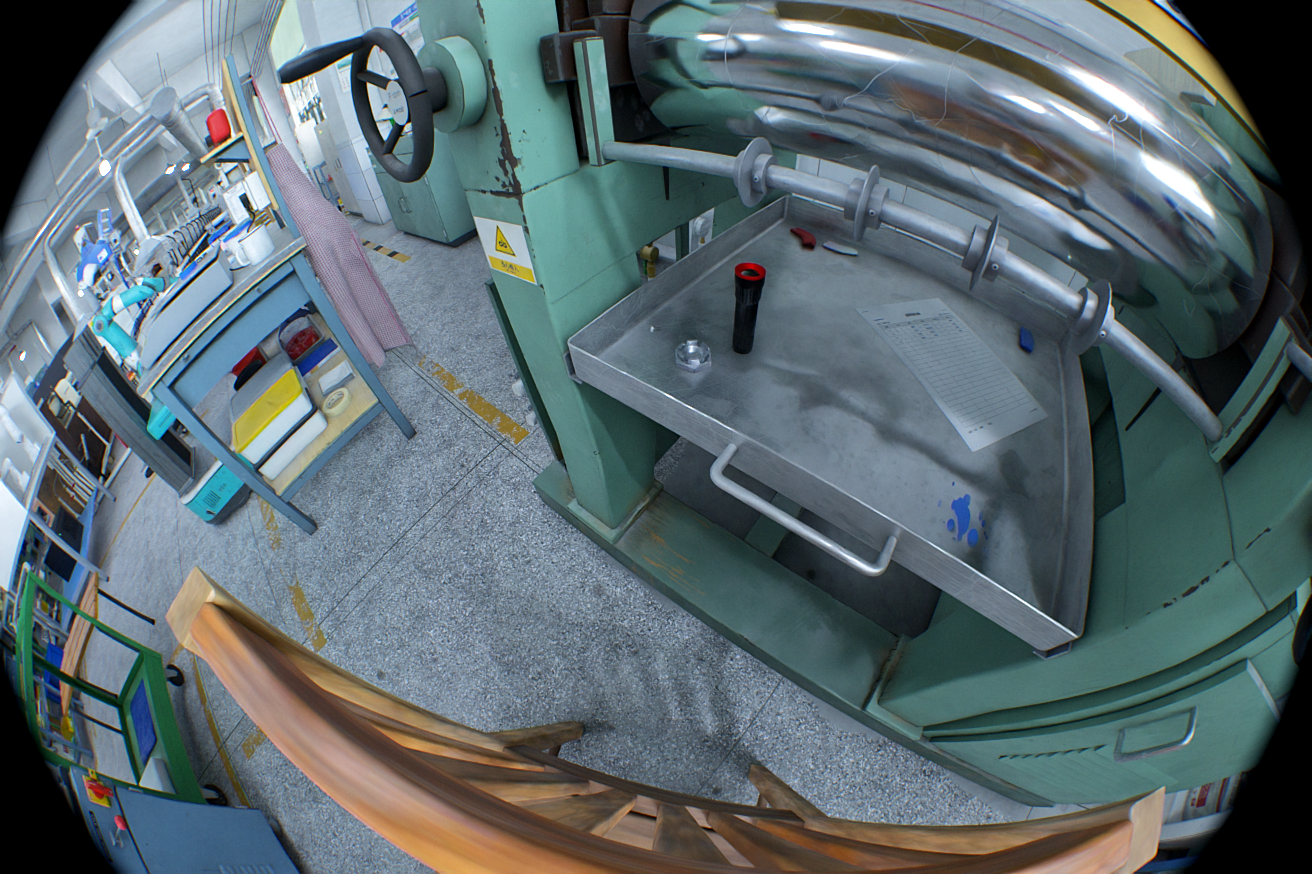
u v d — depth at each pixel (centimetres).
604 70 26.7
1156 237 10.5
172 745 41.3
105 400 52.6
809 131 27.3
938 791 58.8
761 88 25.2
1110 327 14.1
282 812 53.3
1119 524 23.9
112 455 160.2
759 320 57.9
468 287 192.2
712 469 39.0
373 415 115.6
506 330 72.6
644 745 75.7
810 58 20.5
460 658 88.4
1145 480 21.3
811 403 47.8
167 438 88.8
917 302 60.3
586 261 45.8
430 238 242.2
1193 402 10.5
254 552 106.0
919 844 14.4
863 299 60.8
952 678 44.2
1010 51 10.9
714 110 30.4
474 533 109.5
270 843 39.5
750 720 77.4
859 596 91.8
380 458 128.2
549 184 35.8
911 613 87.2
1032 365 50.6
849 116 23.2
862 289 62.6
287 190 70.6
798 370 51.3
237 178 156.9
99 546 101.1
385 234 273.6
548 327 48.6
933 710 51.8
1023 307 55.6
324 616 93.5
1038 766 33.4
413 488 119.8
